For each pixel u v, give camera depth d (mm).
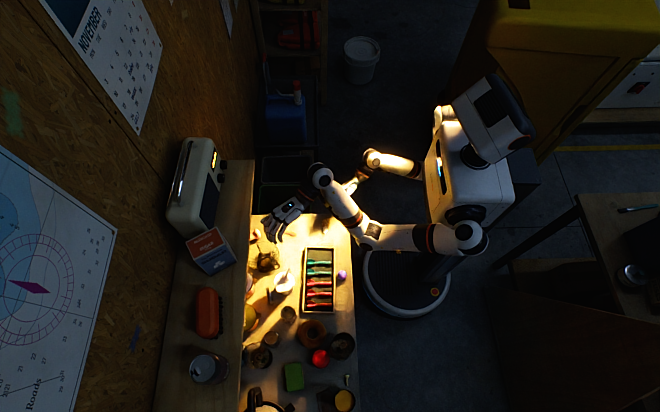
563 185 2611
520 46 1518
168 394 805
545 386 1649
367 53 2840
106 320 635
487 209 1007
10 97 449
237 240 974
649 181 2640
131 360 716
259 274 1365
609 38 1440
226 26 1536
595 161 2712
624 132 2841
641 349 1160
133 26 747
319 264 1384
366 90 2987
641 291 1345
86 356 576
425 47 3236
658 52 2328
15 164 451
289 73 2905
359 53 2841
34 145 483
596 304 2007
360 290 2237
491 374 2036
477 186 971
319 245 1423
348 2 3501
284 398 1179
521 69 1636
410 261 2054
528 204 2535
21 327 454
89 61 602
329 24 3350
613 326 1264
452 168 996
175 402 798
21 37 469
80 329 563
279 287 1251
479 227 952
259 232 1400
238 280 925
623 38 1433
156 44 855
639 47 1459
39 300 483
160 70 879
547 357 1630
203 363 733
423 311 1930
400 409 1948
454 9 3485
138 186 760
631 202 1516
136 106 753
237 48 1759
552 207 2528
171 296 903
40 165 492
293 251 1409
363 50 2854
